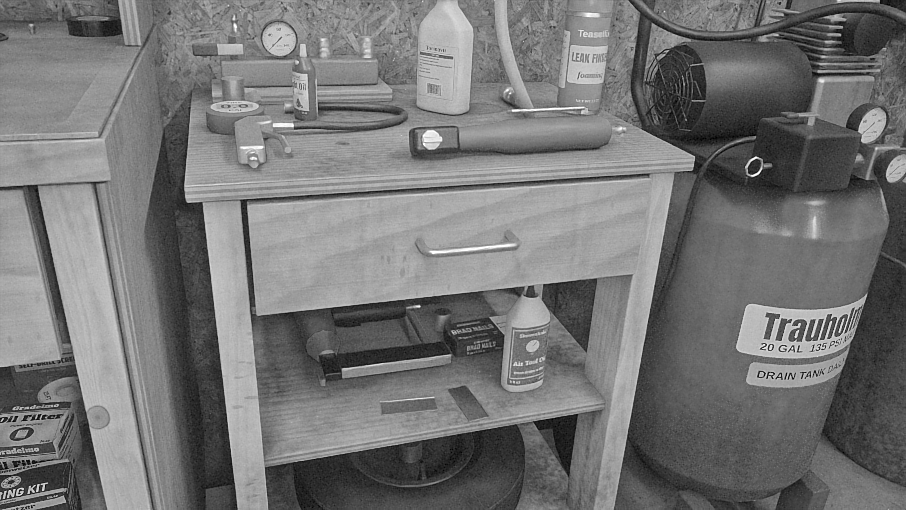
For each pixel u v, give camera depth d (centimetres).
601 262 90.8
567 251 88.5
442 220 81.4
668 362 120.7
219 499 140.3
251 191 73.5
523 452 121.7
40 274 56.2
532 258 87.3
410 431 97.6
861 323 151.1
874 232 105.2
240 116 87.2
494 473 115.0
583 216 87.0
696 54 106.4
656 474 152.4
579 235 88.0
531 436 138.9
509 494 114.4
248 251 95.6
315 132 90.9
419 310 128.0
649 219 92.4
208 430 137.1
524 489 125.7
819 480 131.0
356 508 107.4
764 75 107.3
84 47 82.8
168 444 79.7
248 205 73.9
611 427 106.5
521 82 90.6
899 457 150.1
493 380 109.4
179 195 116.9
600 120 87.6
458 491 110.8
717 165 104.1
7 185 51.6
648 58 132.6
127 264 62.7
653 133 119.1
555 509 121.7
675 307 116.9
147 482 70.3
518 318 101.4
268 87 105.1
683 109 110.7
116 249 59.8
